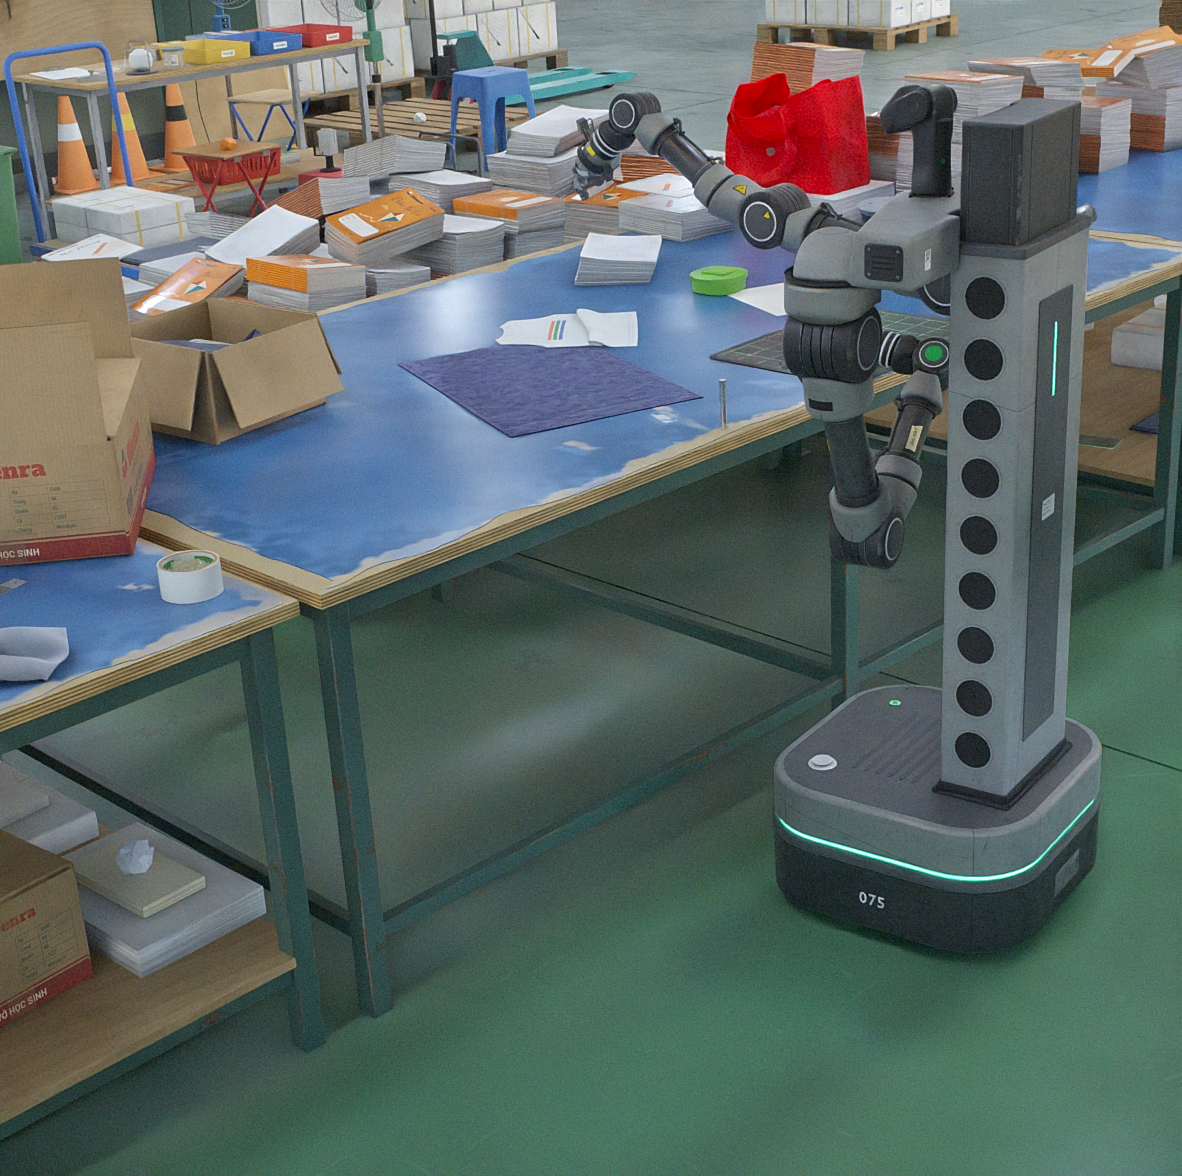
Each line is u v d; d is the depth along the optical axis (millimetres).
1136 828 3602
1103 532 4963
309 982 3056
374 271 4750
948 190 2972
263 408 3499
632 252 4480
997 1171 2752
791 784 3285
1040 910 3228
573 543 5085
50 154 10358
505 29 12765
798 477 5463
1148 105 5509
